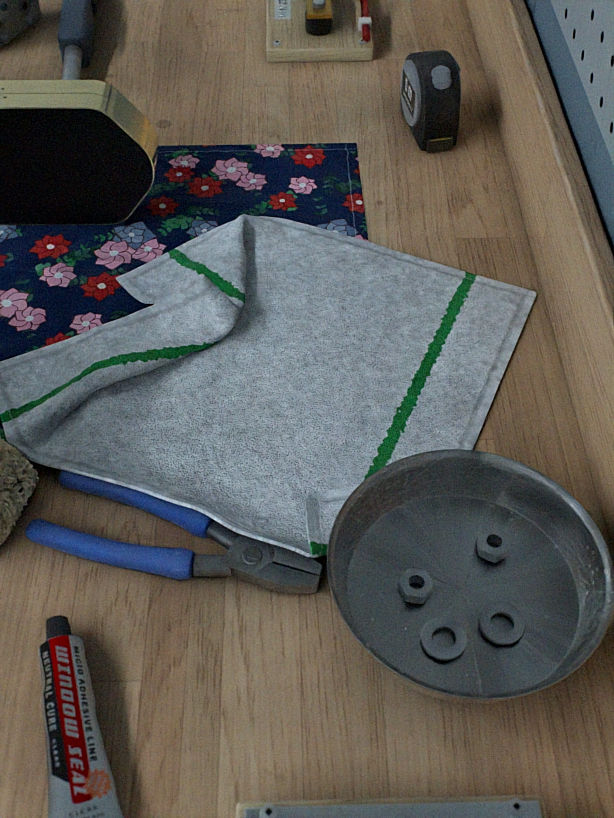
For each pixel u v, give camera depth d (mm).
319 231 731
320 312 674
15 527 561
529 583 523
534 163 706
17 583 537
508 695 452
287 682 499
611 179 597
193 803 459
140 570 536
